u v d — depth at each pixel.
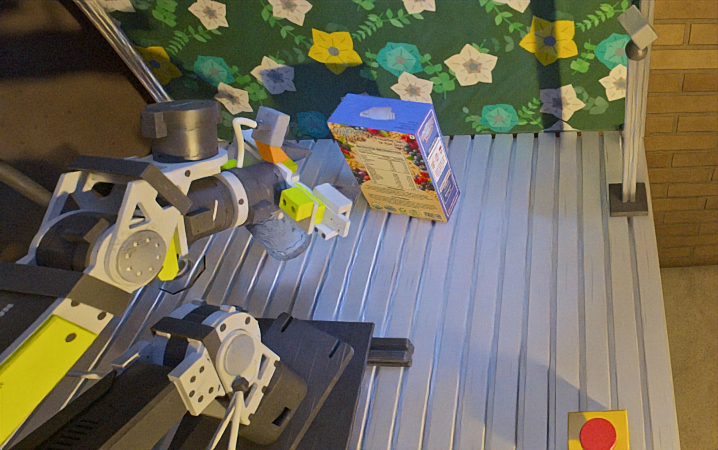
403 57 0.796
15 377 0.274
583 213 0.807
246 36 0.743
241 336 0.453
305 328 0.611
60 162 0.757
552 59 0.816
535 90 0.860
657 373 0.630
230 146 0.901
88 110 0.808
